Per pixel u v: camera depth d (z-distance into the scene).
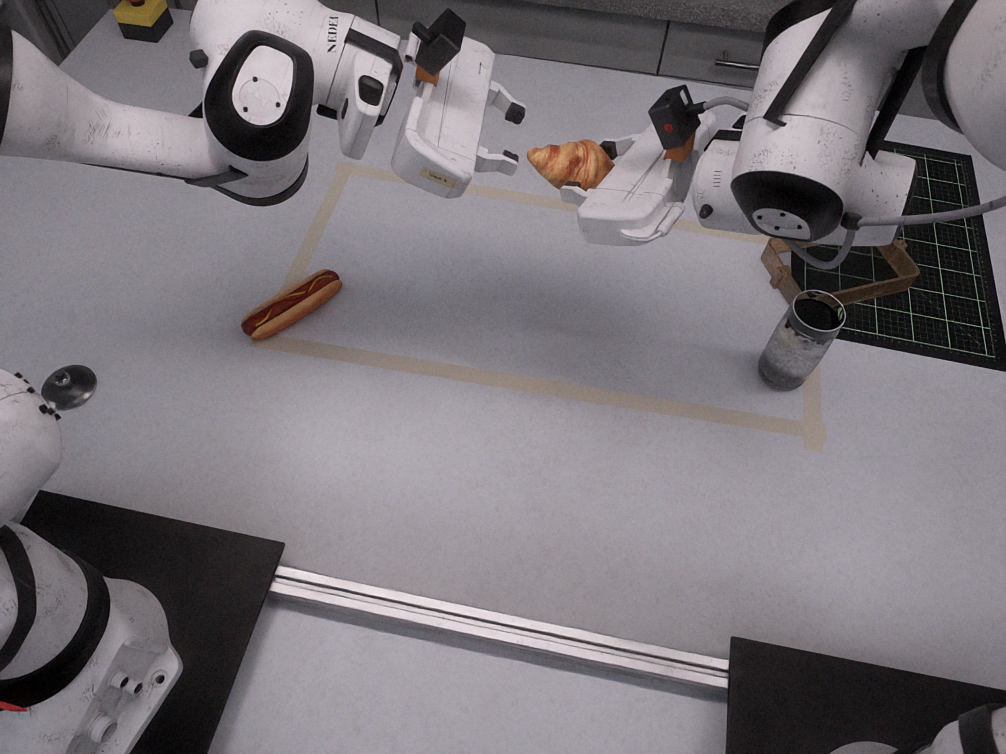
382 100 0.657
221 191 0.753
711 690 0.743
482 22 1.518
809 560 0.830
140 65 1.284
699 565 0.824
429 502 0.856
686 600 0.803
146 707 0.687
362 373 0.949
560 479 0.877
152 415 0.908
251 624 0.741
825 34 0.519
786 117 0.545
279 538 0.828
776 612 0.798
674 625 0.788
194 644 0.729
